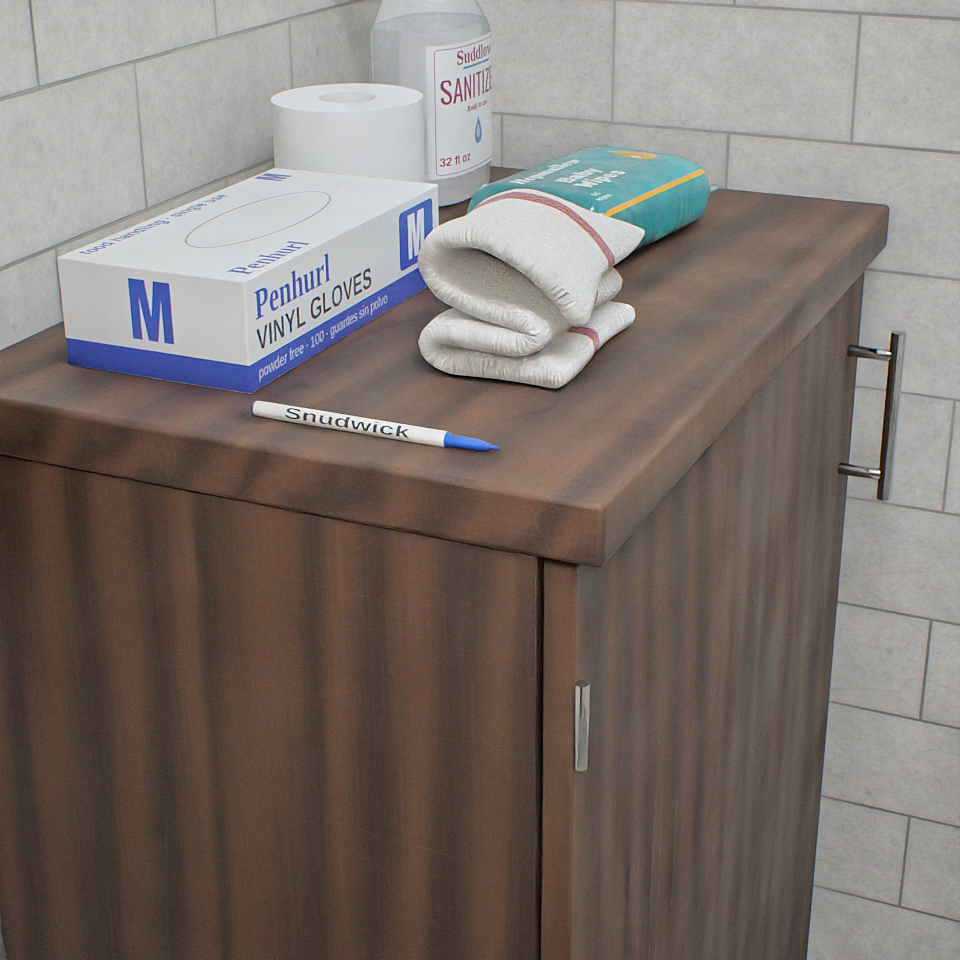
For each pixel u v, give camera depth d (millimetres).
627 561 912
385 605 894
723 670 1143
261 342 957
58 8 1056
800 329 1124
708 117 1390
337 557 896
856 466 1378
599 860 953
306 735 951
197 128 1214
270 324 963
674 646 1023
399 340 1040
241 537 918
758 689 1248
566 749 882
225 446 898
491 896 937
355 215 1058
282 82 1308
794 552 1285
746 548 1147
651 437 893
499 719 890
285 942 1019
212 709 974
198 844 1019
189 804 1010
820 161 1365
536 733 885
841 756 1556
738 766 1229
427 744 917
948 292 1360
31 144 1054
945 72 1299
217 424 915
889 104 1326
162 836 1030
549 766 890
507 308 948
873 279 1382
